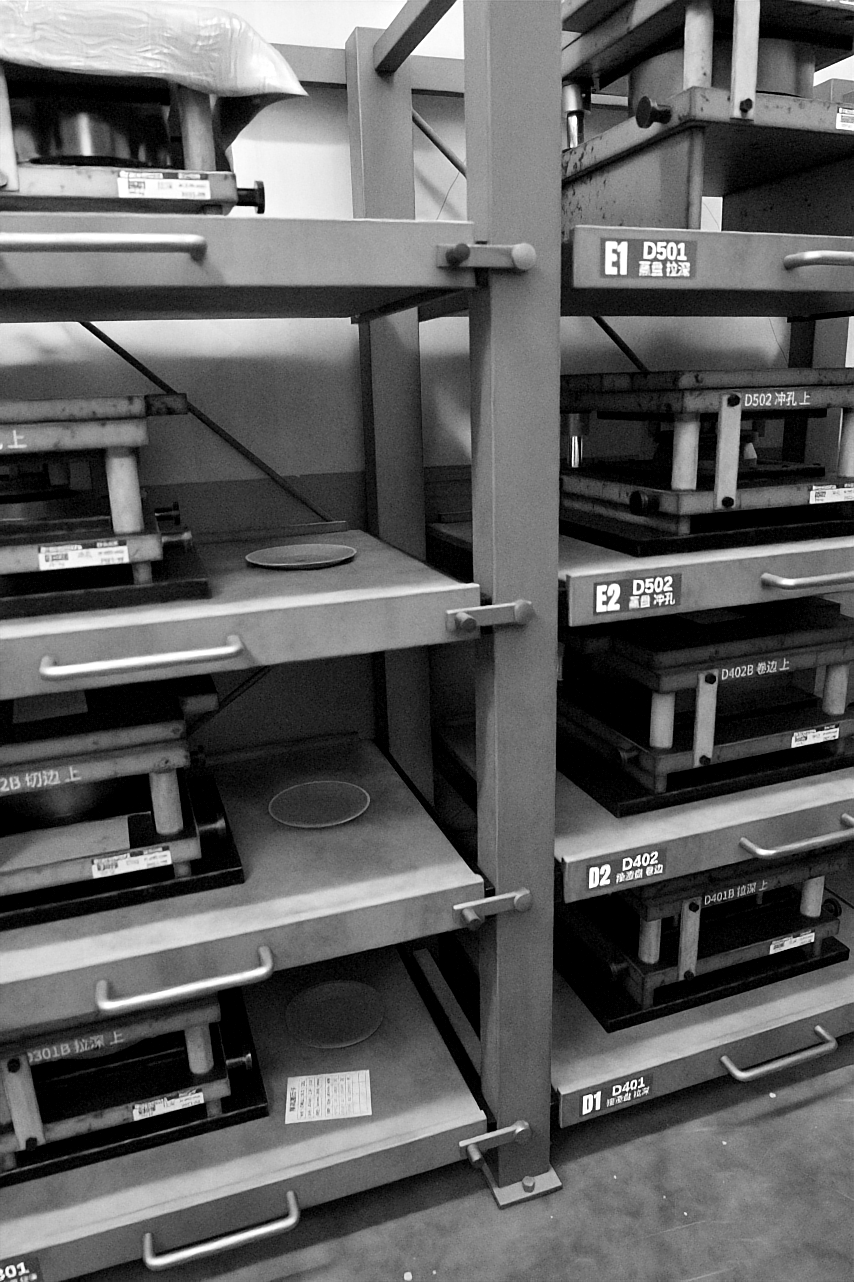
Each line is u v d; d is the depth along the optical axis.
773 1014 1.692
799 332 1.990
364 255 1.039
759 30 1.311
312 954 1.267
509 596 1.220
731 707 1.657
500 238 1.086
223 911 1.292
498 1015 1.412
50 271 0.937
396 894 1.301
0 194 1.018
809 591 1.393
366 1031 1.671
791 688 1.746
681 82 1.362
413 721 1.872
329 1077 1.574
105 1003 1.127
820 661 1.566
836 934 1.775
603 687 1.789
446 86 1.635
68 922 1.274
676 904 1.602
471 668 2.043
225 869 1.349
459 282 1.084
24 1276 1.251
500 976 1.391
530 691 1.271
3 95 0.988
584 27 1.425
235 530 1.699
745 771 1.625
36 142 1.096
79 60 0.996
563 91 1.561
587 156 1.493
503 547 1.197
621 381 1.456
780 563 1.359
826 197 1.495
